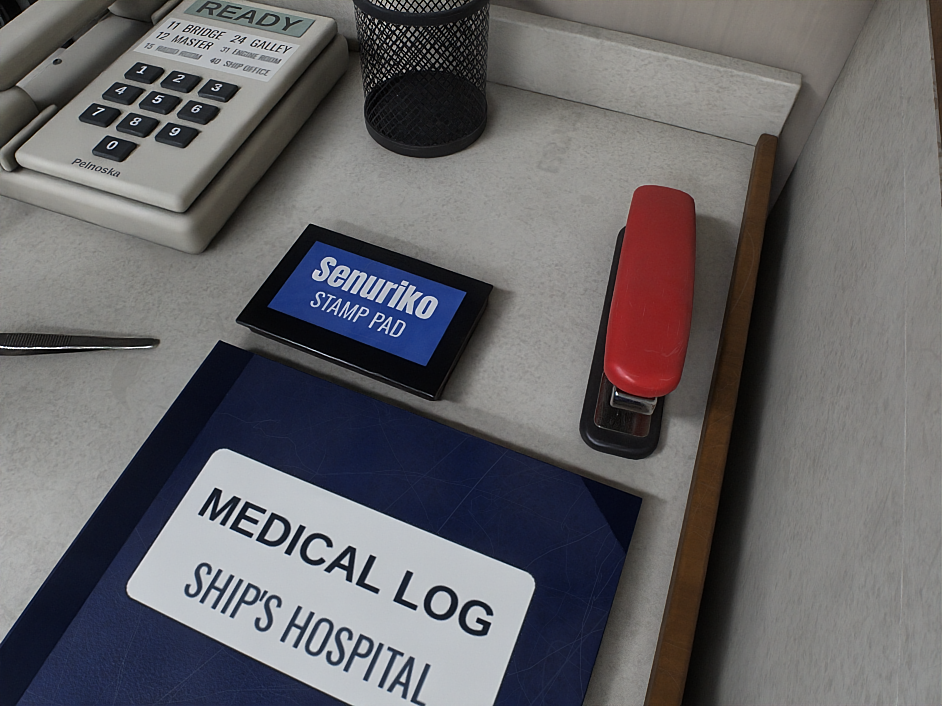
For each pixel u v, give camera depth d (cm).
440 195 42.5
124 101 40.5
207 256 39.5
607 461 32.7
